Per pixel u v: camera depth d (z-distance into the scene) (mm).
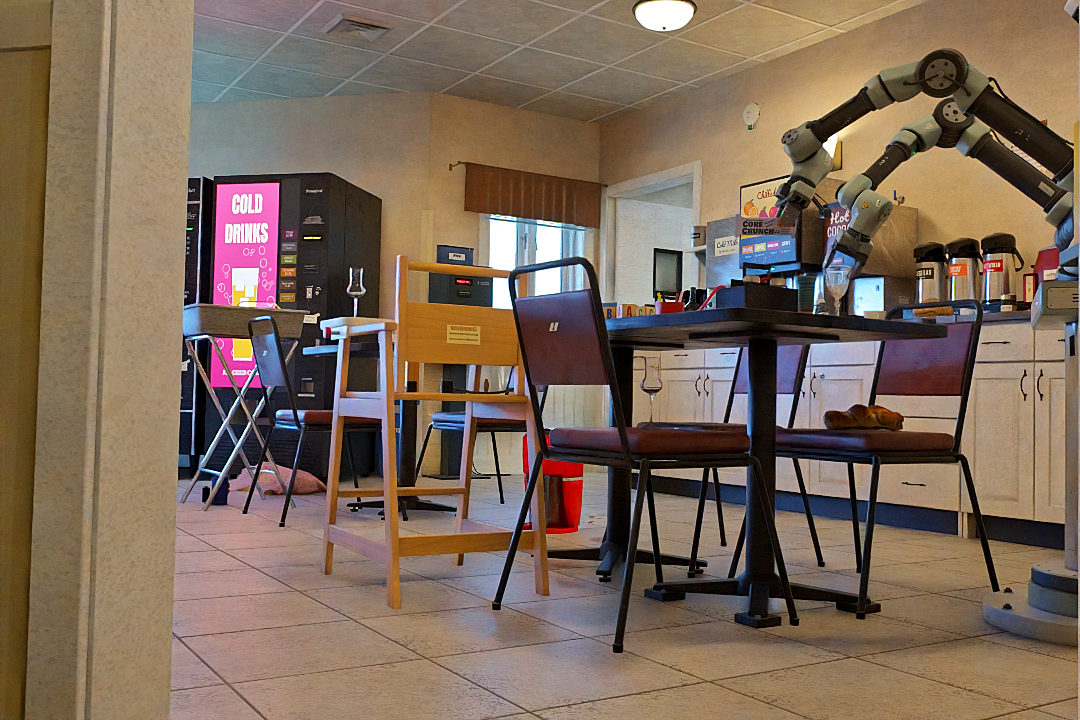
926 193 5137
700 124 6640
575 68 6345
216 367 6063
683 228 7794
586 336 2284
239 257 6059
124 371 1202
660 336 2857
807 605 2689
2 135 1210
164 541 1285
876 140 5417
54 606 1148
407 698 1786
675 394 5711
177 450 1321
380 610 2513
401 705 1744
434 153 6885
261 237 6032
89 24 1170
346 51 6121
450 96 6958
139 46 1222
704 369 5542
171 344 1294
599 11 5408
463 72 6470
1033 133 2323
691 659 2098
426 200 6853
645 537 3967
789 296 2404
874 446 2655
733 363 5319
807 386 4876
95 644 1156
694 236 6397
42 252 1190
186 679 1874
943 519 4299
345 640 2198
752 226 2578
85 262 1158
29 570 1176
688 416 5609
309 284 5946
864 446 2658
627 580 2175
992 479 4031
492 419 4592
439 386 6869
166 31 1276
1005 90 4785
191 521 4162
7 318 1197
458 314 2748
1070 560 2477
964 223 4945
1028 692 1907
